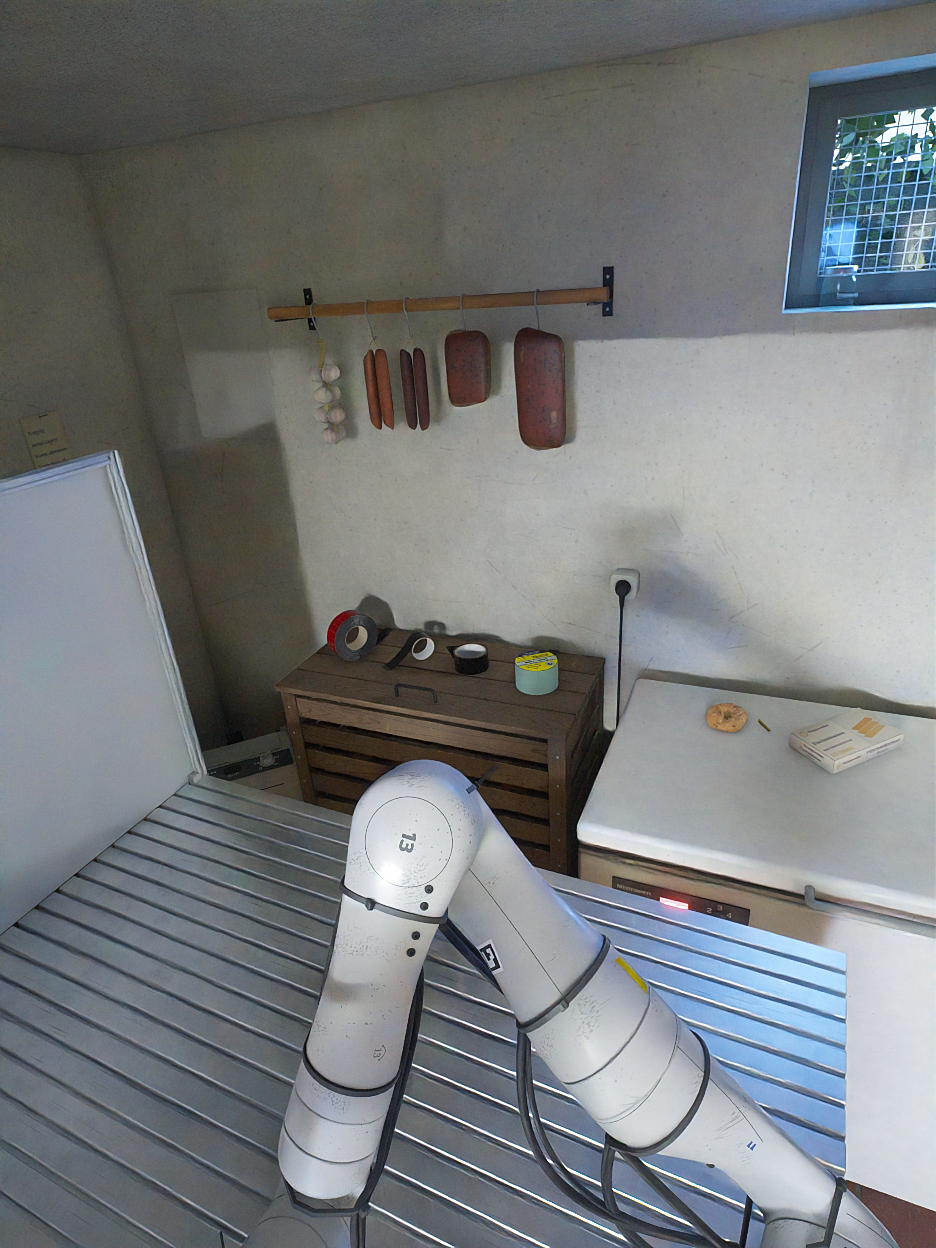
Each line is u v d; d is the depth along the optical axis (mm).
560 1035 491
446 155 1604
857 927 1256
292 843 1401
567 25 1190
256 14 1041
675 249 1512
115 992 1127
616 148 1476
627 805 1434
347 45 1208
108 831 1423
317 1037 502
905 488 1537
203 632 2585
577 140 1496
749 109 1367
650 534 1795
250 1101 968
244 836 1428
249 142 1763
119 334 2133
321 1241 500
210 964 1162
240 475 2215
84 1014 1096
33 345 1898
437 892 484
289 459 2119
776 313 1491
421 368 1691
